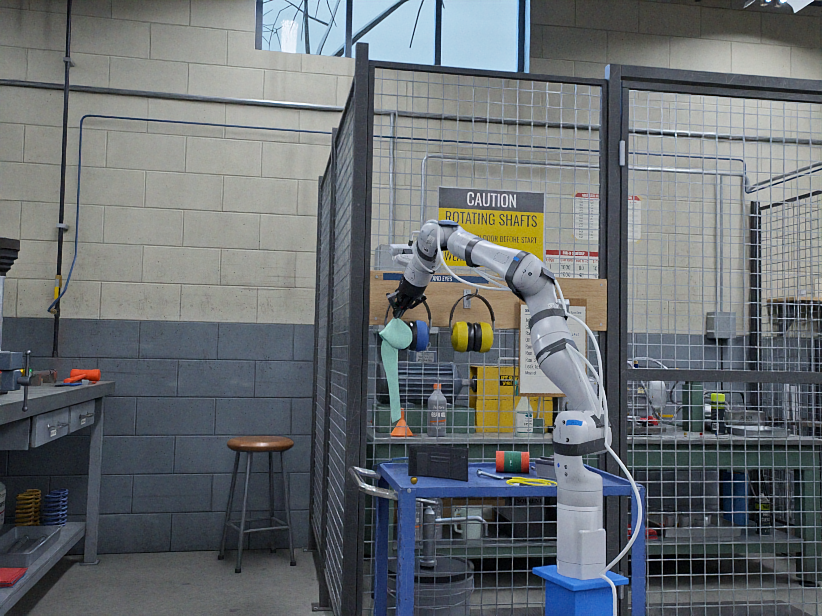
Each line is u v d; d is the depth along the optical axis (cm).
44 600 343.3
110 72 433.6
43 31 428.8
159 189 434.7
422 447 218.5
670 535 382.9
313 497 432.1
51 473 417.3
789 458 387.9
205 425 432.1
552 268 471.7
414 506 191.5
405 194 458.8
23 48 426.5
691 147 492.4
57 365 420.6
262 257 442.4
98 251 427.4
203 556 417.4
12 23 426.3
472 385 392.7
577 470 161.4
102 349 425.0
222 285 437.8
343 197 307.1
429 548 269.4
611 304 262.3
